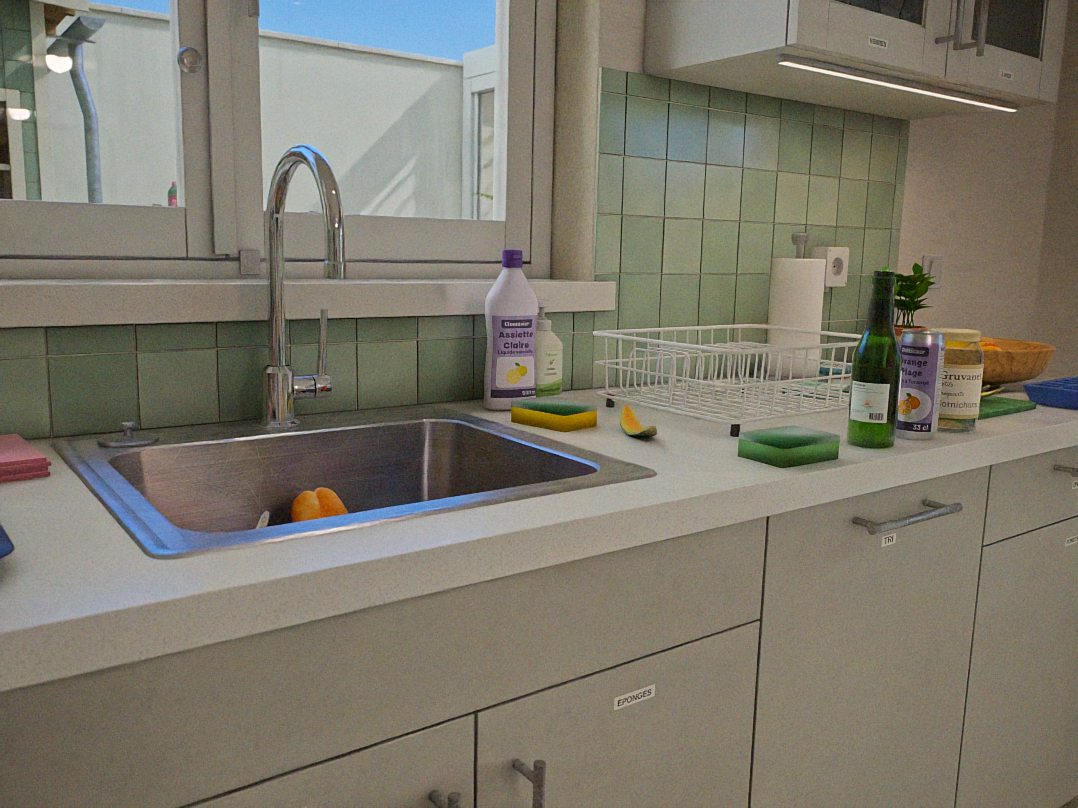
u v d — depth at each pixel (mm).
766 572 1077
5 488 897
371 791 796
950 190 2218
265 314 1239
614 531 867
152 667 669
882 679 1263
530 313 1380
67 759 643
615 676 953
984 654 1428
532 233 1655
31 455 951
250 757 725
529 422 1274
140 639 621
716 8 1455
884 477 1122
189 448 1106
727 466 1057
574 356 1593
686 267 1720
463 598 824
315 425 1231
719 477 1004
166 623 630
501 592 849
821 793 1214
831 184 1934
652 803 1017
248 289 1220
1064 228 2465
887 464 1122
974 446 1239
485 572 785
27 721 624
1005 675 1481
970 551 1355
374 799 800
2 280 1135
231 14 1297
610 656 945
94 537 756
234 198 1329
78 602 620
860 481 1093
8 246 1179
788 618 1115
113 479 931
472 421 1284
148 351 1181
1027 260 2485
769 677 1110
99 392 1151
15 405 1098
